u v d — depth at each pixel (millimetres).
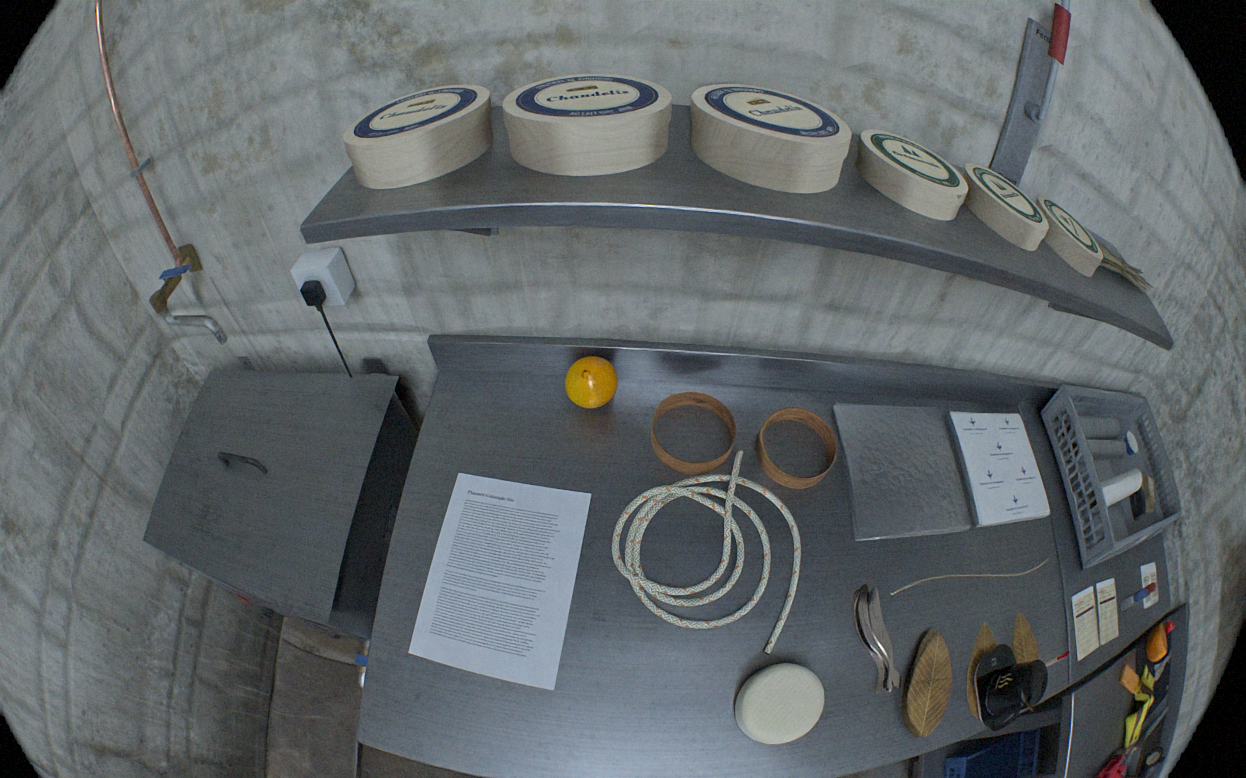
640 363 820
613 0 381
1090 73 227
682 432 794
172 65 339
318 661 1295
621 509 719
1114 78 197
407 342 860
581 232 651
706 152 374
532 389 849
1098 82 228
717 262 673
